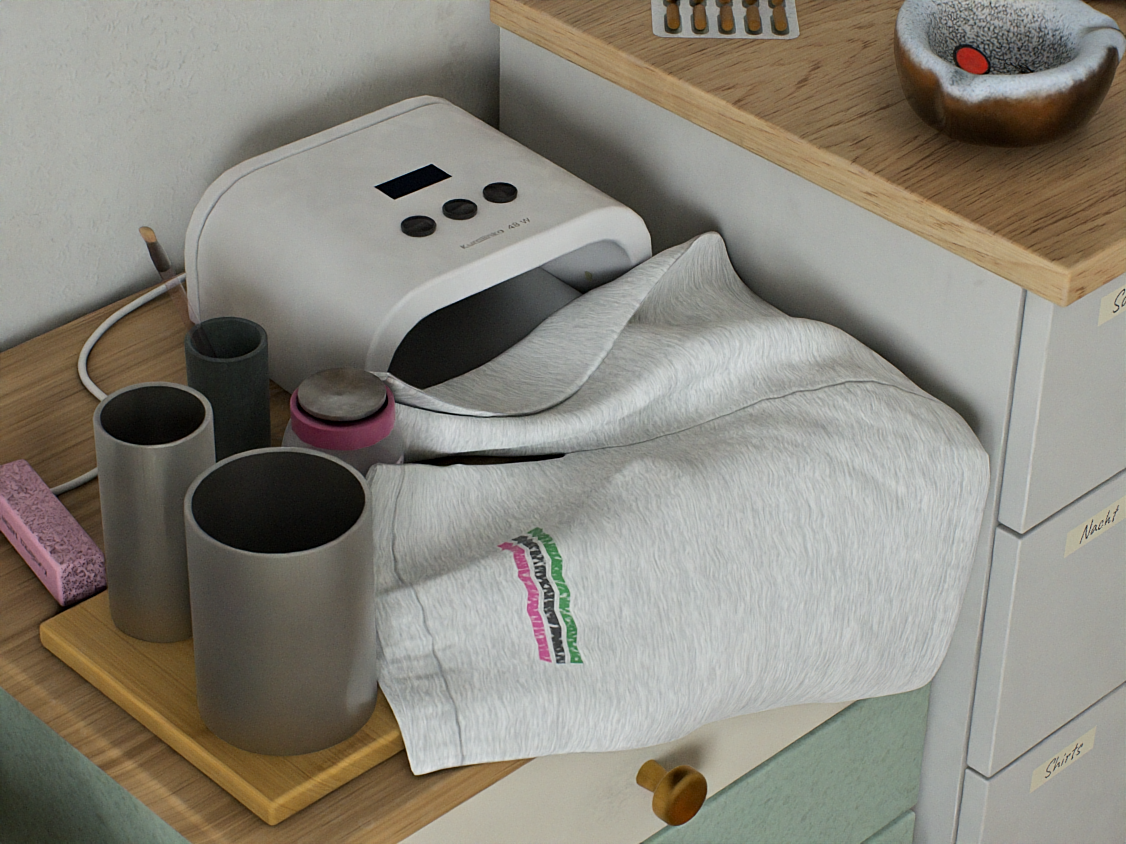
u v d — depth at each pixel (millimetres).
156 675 1336
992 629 1642
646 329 1542
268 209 1548
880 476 1476
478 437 1460
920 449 1496
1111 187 1552
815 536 1442
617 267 1600
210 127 1654
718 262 1656
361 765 1298
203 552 1243
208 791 1292
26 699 1359
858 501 1461
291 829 1272
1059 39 1613
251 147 1684
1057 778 1762
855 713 1563
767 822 1546
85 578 1388
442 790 1299
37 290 1614
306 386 1411
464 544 1434
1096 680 1742
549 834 1399
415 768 1299
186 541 1264
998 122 1552
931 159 1573
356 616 1270
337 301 1496
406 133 1611
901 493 1478
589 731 1345
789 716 1514
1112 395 1599
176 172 1651
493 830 1363
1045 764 1741
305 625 1252
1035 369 1537
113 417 1331
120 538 1327
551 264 1648
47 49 1546
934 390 1597
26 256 1598
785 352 1536
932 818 1745
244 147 1680
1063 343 1535
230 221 1556
